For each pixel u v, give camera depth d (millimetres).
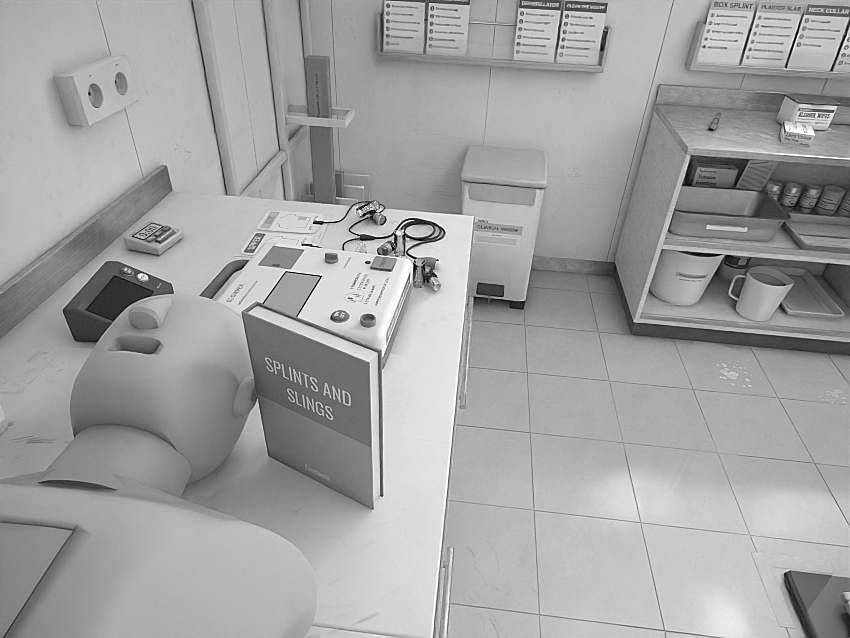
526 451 1785
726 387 2062
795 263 2499
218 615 394
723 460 1786
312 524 621
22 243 900
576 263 2637
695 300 2279
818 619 1360
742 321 2213
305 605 459
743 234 2038
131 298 883
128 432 515
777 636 1354
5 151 851
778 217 2054
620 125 2261
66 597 340
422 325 921
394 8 2080
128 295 885
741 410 1969
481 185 2097
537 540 1536
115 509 399
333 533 614
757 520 1613
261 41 1760
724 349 2243
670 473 1736
